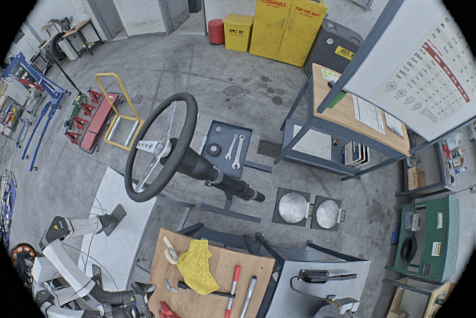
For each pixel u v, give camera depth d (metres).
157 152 0.456
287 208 1.475
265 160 1.673
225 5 1.804
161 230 0.636
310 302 0.527
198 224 1.297
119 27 2.592
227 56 2.217
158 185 0.308
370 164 1.724
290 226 1.451
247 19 1.825
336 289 0.546
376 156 1.773
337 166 1.344
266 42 1.946
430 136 0.505
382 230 1.411
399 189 1.612
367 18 1.244
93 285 0.228
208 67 2.111
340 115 0.772
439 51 0.173
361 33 1.516
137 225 0.614
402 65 0.325
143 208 0.645
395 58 0.322
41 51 1.678
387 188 1.614
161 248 0.605
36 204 1.157
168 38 2.424
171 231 0.646
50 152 1.510
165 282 0.544
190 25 2.613
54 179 1.375
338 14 1.426
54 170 1.422
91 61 2.294
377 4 0.965
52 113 1.619
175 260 0.547
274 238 1.406
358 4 1.129
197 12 2.874
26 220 0.984
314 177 1.634
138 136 0.520
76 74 2.165
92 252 0.520
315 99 0.795
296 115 1.891
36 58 1.630
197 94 1.927
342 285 0.552
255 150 1.705
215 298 0.535
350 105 0.808
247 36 1.967
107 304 0.226
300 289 0.559
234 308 0.519
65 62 2.442
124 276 0.507
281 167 1.656
